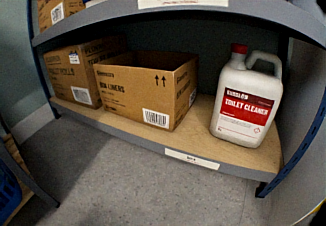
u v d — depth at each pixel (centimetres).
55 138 66.8
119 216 35.3
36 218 27.5
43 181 43.2
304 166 20.0
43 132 71.1
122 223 33.2
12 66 49.9
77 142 64.4
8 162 20.0
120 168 51.7
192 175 47.2
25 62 57.5
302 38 21.6
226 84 32.5
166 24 60.6
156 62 64.2
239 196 36.6
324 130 14.4
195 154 37.6
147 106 45.1
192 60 46.3
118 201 39.9
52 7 40.1
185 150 39.4
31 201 33.2
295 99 34.5
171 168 50.7
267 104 27.6
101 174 49.2
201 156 36.8
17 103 58.0
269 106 27.5
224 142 40.3
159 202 39.5
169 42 65.0
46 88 73.9
